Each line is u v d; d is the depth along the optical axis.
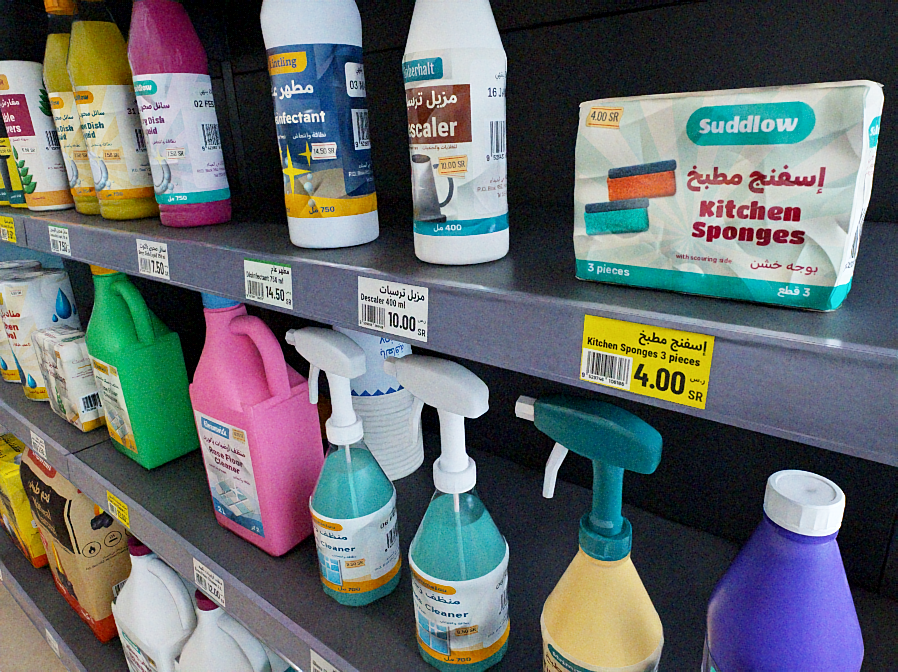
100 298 0.805
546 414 0.384
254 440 0.598
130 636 0.908
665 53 0.551
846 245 0.260
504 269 0.387
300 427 0.637
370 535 0.555
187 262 0.538
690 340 0.266
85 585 1.054
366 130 0.476
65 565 1.089
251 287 0.479
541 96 0.641
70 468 0.886
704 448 0.638
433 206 0.391
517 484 0.764
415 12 0.369
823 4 0.469
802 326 0.260
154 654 0.855
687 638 0.528
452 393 0.435
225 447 0.631
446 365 0.448
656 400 0.280
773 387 0.248
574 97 0.618
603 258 0.333
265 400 0.599
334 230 0.473
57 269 1.087
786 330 0.256
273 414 0.604
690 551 0.632
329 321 0.422
